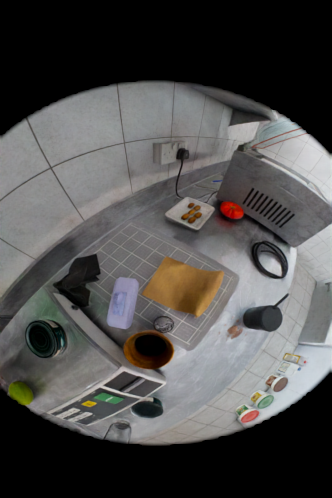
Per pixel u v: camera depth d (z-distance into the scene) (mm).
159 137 263
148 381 188
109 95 76
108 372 154
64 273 373
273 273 357
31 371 128
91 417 119
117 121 154
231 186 426
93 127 140
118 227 456
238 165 327
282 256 408
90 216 357
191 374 243
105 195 338
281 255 410
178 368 253
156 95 110
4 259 204
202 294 292
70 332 184
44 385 117
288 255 411
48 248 303
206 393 206
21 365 130
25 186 152
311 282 1226
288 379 546
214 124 304
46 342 147
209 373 241
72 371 147
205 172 600
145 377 190
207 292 291
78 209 305
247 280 365
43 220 243
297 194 253
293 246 407
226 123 324
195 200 506
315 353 531
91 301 336
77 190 258
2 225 160
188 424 494
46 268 324
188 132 296
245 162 299
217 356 264
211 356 266
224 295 343
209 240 432
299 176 322
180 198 541
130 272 375
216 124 308
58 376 136
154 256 399
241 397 634
